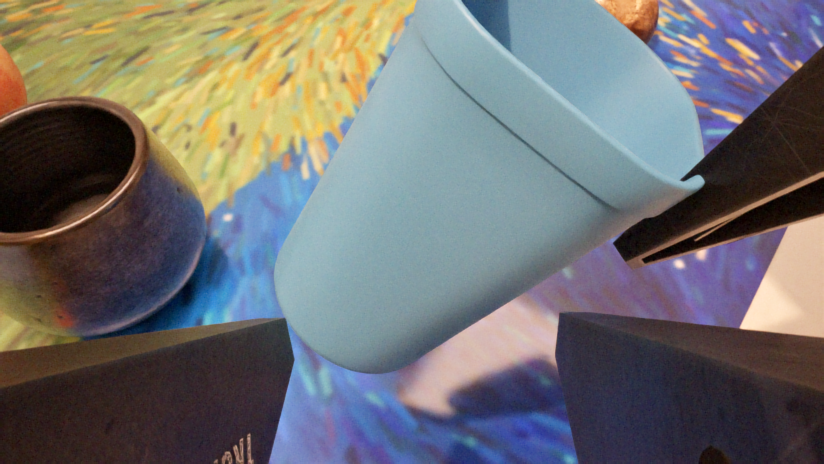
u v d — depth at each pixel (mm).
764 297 271
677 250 141
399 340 155
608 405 83
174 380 70
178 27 379
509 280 134
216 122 332
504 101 107
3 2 396
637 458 70
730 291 270
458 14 104
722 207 116
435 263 134
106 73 356
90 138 264
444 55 108
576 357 103
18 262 209
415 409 241
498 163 115
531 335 259
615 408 79
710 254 281
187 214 247
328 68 356
